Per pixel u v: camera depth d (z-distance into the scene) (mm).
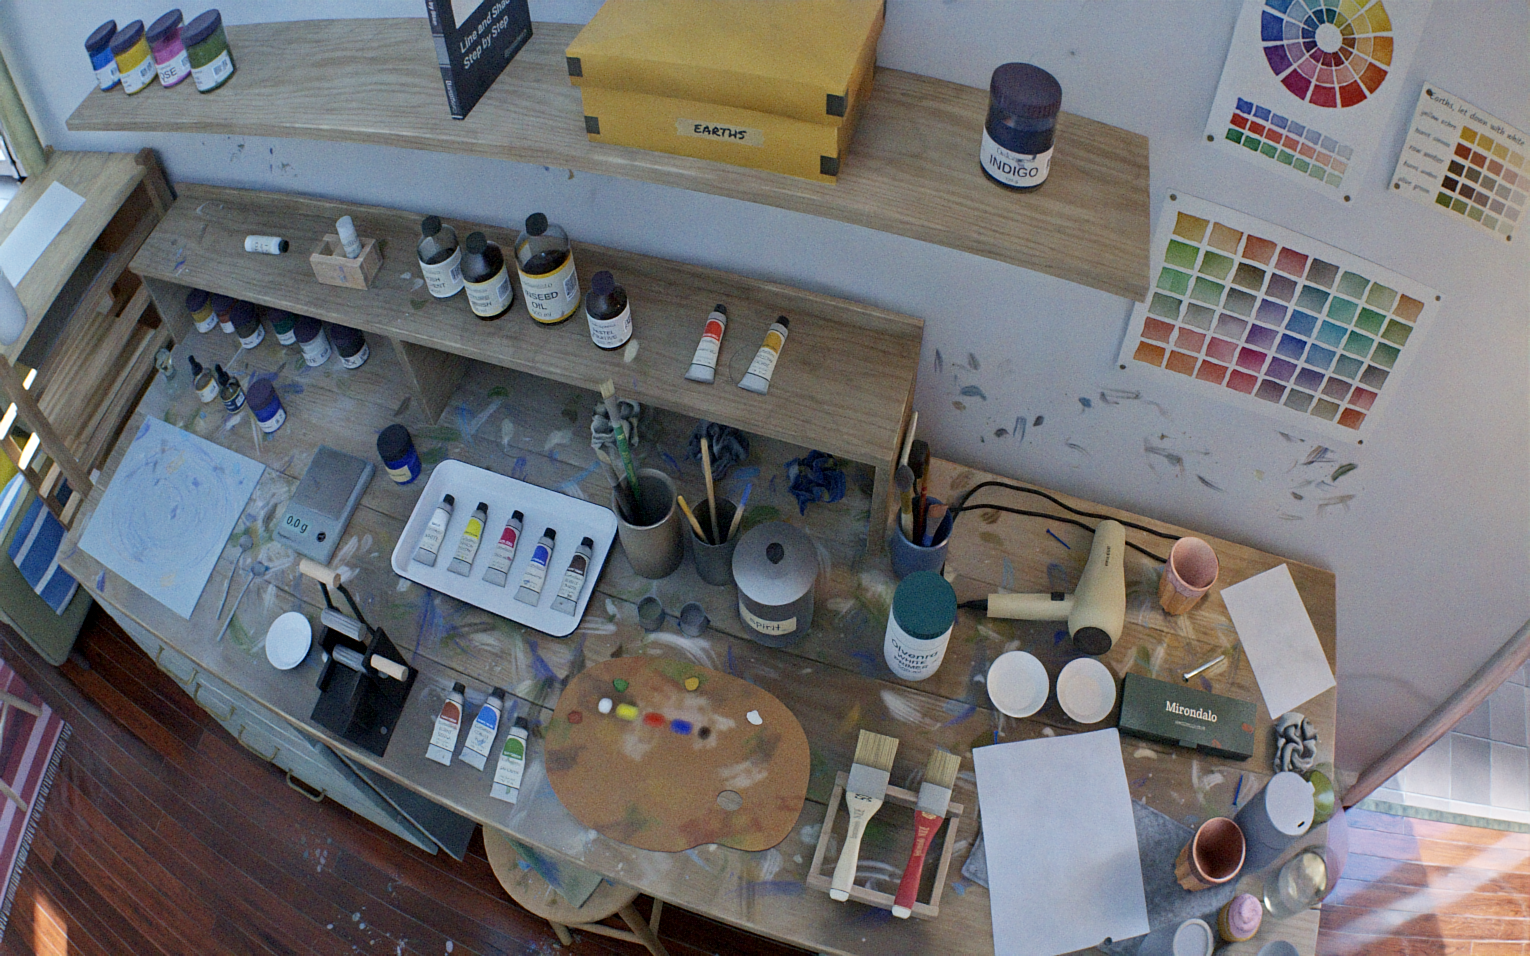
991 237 841
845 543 1376
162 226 1490
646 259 1309
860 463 1445
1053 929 1059
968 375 1329
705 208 1250
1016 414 1355
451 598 1332
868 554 1356
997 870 1107
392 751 1202
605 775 1187
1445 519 1159
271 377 1572
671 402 1215
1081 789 1158
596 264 1345
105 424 1564
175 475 1451
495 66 994
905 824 1152
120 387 1613
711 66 809
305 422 1512
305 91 1038
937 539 1338
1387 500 1187
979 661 1269
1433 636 1372
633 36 844
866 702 1243
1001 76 817
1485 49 648
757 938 1895
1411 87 734
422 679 1262
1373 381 1041
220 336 1640
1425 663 1438
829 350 1253
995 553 1358
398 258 1379
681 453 1461
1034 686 1240
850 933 1076
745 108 833
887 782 1140
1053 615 1261
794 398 1212
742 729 1221
